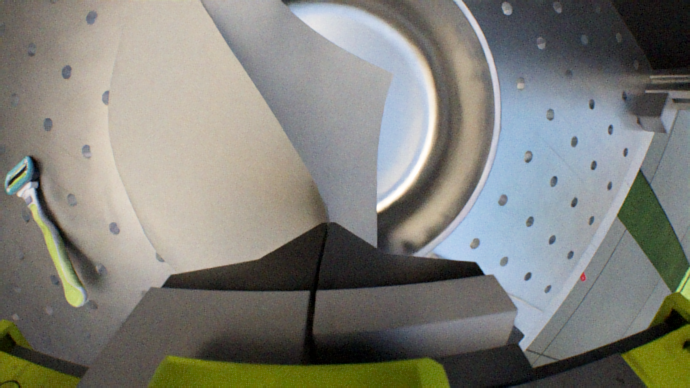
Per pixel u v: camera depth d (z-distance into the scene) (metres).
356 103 0.201
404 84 0.218
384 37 0.208
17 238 0.208
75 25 0.180
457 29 0.165
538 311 0.296
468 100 0.190
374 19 0.203
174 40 0.123
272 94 0.161
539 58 0.238
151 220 0.156
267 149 0.115
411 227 0.204
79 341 0.240
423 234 0.189
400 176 0.234
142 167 0.146
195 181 0.140
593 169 0.278
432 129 0.226
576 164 0.270
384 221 0.229
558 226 0.284
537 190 0.268
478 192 0.173
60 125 0.196
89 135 0.202
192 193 0.143
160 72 0.129
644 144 0.287
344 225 0.178
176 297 0.054
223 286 0.061
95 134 0.203
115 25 0.187
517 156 0.256
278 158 0.114
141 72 0.133
